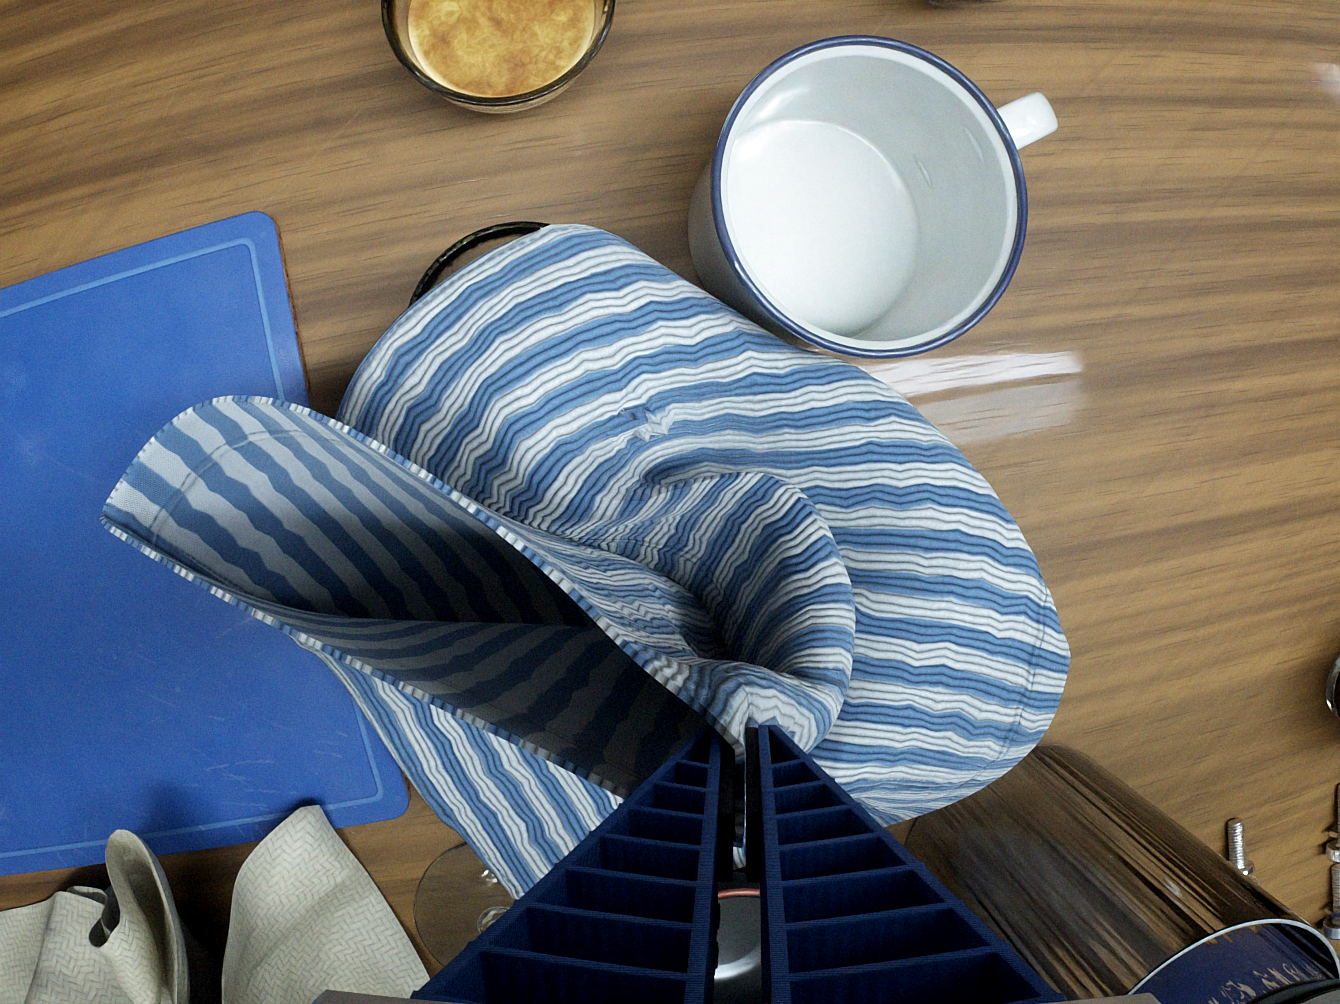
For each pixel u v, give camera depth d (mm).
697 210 298
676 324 265
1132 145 334
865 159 325
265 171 310
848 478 290
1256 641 373
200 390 314
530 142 317
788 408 282
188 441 229
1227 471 359
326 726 337
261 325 313
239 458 243
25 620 320
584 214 323
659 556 310
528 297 252
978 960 84
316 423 214
